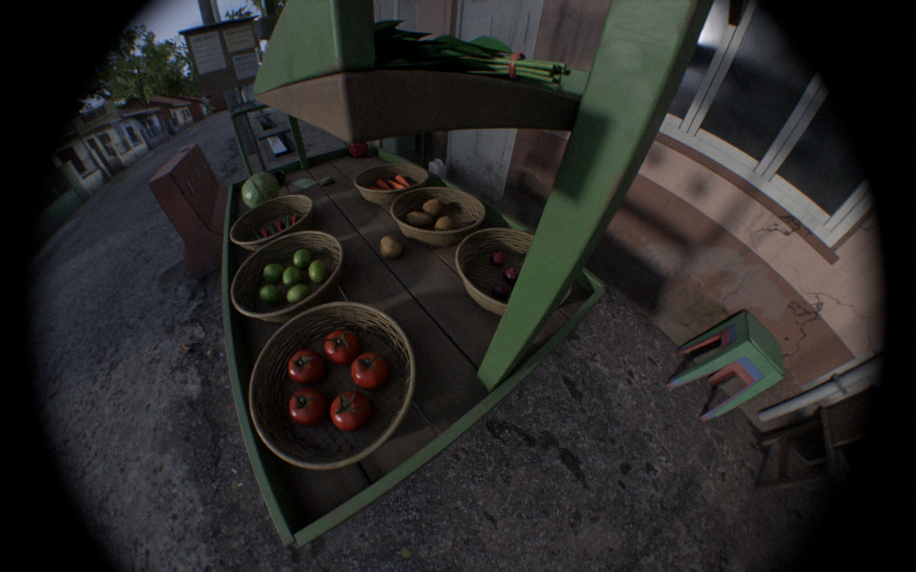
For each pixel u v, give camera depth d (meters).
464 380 0.373
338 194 0.741
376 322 0.387
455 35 1.301
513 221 0.611
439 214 0.675
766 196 0.536
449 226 0.574
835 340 0.402
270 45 0.073
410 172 0.803
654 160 0.893
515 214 1.869
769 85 0.339
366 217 0.649
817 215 0.393
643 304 1.324
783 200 0.500
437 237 0.539
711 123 0.624
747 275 0.734
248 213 0.553
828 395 0.421
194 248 1.085
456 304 0.470
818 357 0.484
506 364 0.266
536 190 1.590
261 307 0.417
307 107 0.063
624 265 1.327
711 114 0.602
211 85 1.115
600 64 0.066
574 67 0.906
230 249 0.486
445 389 0.361
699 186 0.776
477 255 0.566
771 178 0.515
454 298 0.480
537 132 1.325
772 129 0.421
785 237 0.526
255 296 0.438
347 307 0.380
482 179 2.045
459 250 0.482
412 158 2.592
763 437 0.762
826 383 0.444
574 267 0.140
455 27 1.251
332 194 0.741
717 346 0.982
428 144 2.237
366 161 0.968
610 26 0.053
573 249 0.132
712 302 0.939
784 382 0.660
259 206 0.578
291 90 0.073
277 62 0.074
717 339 0.971
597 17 0.647
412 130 0.056
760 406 0.801
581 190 0.109
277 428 0.264
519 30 0.996
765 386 0.582
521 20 0.940
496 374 0.300
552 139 1.277
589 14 0.660
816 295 0.461
